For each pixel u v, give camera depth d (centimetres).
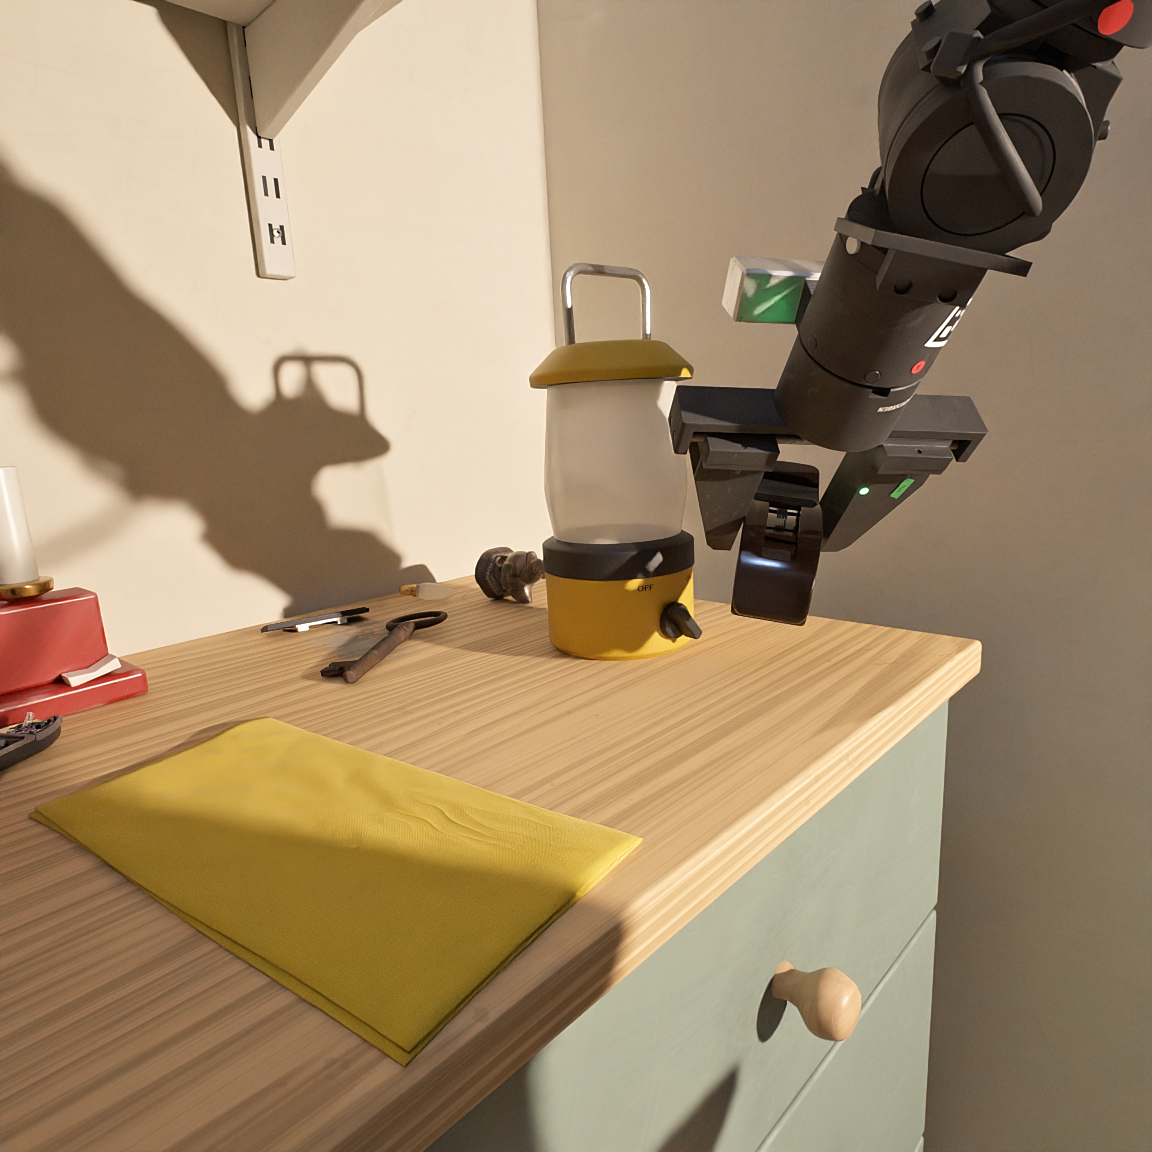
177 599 55.2
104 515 51.2
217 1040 18.5
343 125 60.3
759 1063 32.8
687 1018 28.0
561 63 72.2
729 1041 30.6
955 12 24.0
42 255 47.2
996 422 52.8
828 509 42.8
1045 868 56.2
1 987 20.7
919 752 43.6
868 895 40.2
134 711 41.5
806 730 34.3
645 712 37.4
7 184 45.6
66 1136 16.1
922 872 46.5
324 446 62.1
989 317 51.9
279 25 49.9
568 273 42.9
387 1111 16.6
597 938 21.6
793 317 37.5
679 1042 27.8
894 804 41.5
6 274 46.0
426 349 68.2
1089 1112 57.4
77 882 25.5
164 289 52.4
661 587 44.8
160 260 52.0
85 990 20.4
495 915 22.0
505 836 26.4
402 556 68.8
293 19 48.7
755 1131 33.3
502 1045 19.0
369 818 28.2
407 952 20.7
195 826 28.2
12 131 45.5
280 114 52.3
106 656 43.4
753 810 27.8
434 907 22.7
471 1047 18.3
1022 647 54.4
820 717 35.7
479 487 74.3
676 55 64.0
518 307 75.3
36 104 46.2
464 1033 18.4
